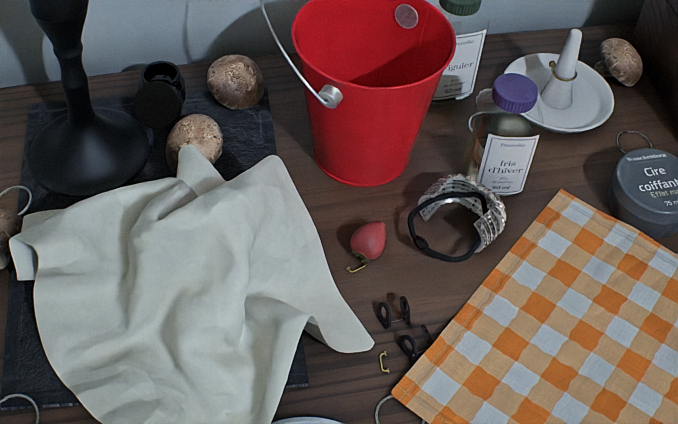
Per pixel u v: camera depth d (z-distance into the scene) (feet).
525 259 2.132
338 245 2.127
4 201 2.141
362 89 1.926
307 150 2.318
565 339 1.988
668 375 1.939
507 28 2.789
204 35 2.538
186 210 1.753
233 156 2.270
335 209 2.197
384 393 1.880
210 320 1.809
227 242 1.784
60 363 1.840
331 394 1.870
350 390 1.880
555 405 1.881
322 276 2.035
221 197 1.799
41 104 2.348
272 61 2.534
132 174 2.183
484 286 2.073
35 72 2.486
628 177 2.189
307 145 2.330
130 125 2.282
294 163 2.286
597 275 2.108
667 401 1.895
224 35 2.556
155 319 1.883
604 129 2.450
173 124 2.330
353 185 2.247
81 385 1.788
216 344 1.842
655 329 2.017
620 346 1.982
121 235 1.914
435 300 2.043
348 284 2.056
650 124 2.479
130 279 1.883
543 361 1.951
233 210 1.788
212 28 2.526
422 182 2.274
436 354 1.929
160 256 1.760
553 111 2.456
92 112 2.128
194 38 2.538
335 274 2.072
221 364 1.812
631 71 2.490
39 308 1.859
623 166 2.212
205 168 1.997
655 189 2.169
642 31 2.607
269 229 1.917
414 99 1.994
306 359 1.921
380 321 1.991
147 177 2.206
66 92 2.044
